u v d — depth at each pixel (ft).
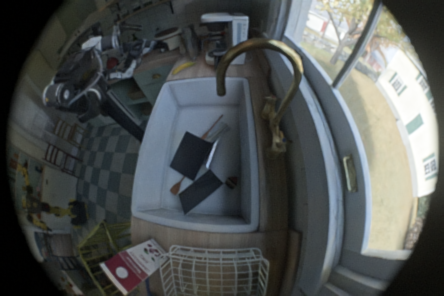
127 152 4.840
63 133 3.430
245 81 2.047
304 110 0.925
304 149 1.034
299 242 0.851
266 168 1.413
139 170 1.481
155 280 0.844
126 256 0.568
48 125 2.090
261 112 1.691
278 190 1.306
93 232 1.732
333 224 0.499
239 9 2.259
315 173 0.840
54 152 2.800
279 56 1.241
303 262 0.685
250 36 2.802
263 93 1.876
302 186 1.093
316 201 0.770
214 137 2.156
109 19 1.450
